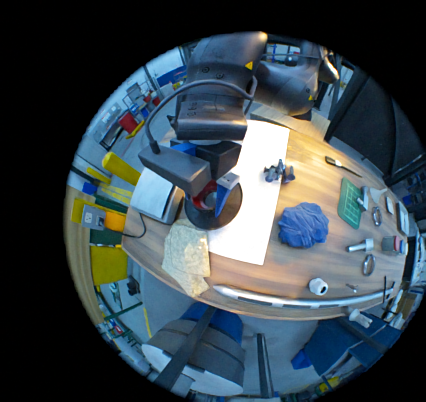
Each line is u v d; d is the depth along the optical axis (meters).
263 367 0.448
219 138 0.082
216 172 0.143
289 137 0.369
